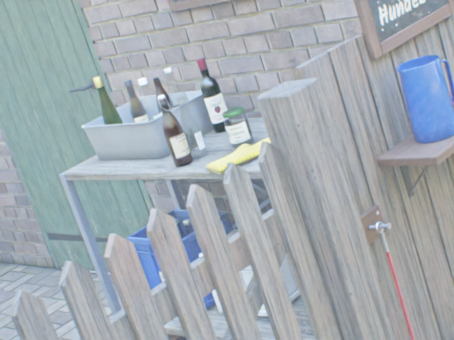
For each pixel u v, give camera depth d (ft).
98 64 15.755
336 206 8.598
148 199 16.372
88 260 18.473
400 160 9.041
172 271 7.698
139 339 7.508
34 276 19.442
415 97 9.061
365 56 9.149
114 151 13.823
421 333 9.693
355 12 11.897
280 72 13.157
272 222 8.505
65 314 17.036
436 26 9.899
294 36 12.710
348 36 12.127
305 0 12.356
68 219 18.342
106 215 17.423
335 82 8.878
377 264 9.256
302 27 12.587
